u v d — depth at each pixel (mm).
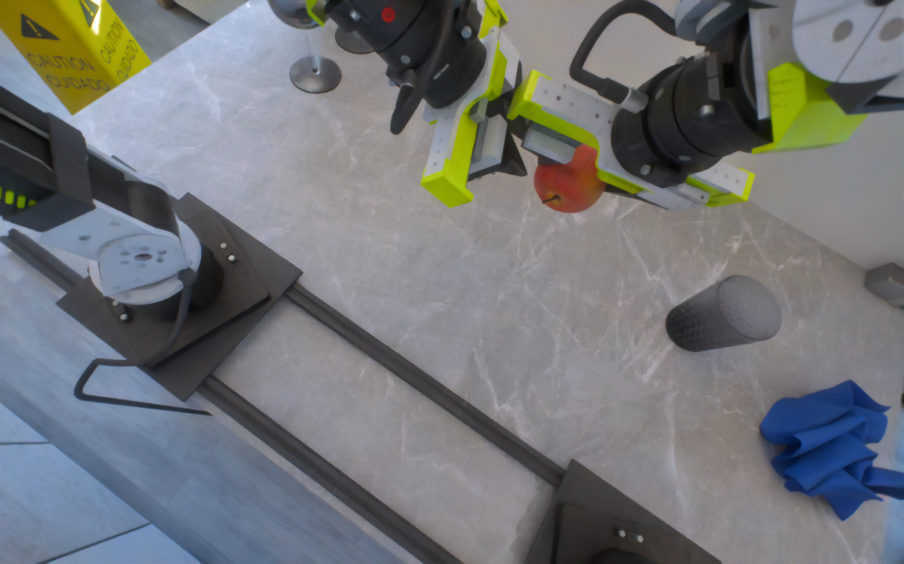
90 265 369
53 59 751
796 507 479
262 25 659
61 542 663
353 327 470
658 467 476
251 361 459
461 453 452
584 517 407
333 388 460
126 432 1028
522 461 439
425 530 419
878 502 495
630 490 461
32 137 247
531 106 261
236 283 450
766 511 473
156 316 405
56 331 1095
